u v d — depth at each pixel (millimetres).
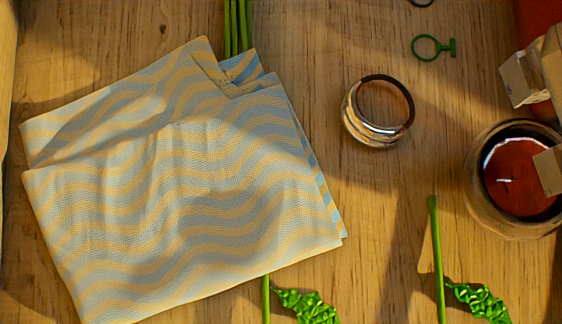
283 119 602
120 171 587
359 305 570
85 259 567
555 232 586
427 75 619
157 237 574
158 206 580
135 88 611
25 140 596
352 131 593
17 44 624
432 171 598
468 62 623
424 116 610
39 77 616
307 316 560
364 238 584
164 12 632
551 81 405
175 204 581
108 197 582
